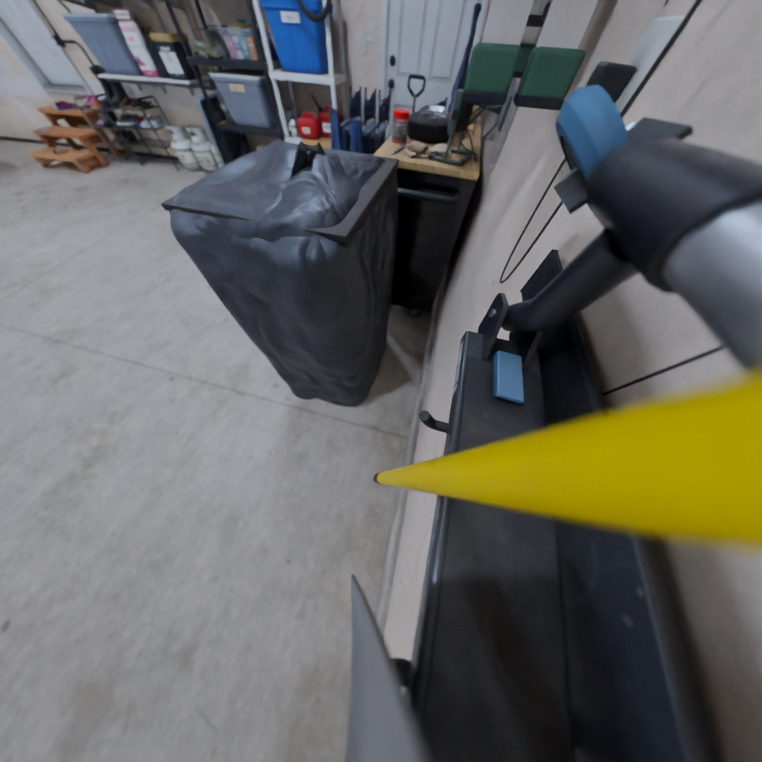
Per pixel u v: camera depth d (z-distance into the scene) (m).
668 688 0.089
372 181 0.579
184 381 1.321
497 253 0.553
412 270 1.252
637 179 0.095
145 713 0.693
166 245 2.033
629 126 0.144
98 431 1.145
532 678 0.113
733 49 0.138
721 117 0.138
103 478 1.035
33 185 2.590
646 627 0.101
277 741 0.683
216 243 0.496
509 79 0.327
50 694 0.697
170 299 1.670
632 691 0.100
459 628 0.123
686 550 0.111
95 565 0.874
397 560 0.819
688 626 0.103
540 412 0.197
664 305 0.150
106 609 0.812
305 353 0.794
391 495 1.069
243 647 0.786
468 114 0.777
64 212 2.276
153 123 2.572
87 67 2.435
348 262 0.475
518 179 0.528
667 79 0.184
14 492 0.982
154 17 2.005
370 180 0.582
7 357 1.342
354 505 1.039
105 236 2.070
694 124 0.154
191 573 0.882
